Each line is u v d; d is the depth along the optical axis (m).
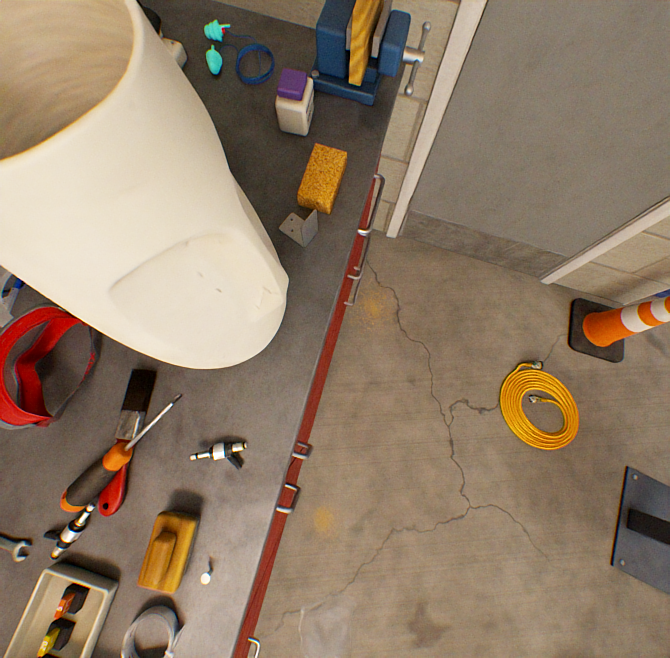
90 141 0.126
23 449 0.409
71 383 0.433
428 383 1.356
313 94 0.536
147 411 0.428
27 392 0.422
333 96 0.582
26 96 0.204
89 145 0.126
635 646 1.144
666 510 1.255
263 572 0.703
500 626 1.142
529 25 0.664
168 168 0.159
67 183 0.130
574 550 1.215
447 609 1.148
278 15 0.788
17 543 0.379
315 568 1.163
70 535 0.371
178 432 0.423
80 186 0.133
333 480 1.242
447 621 1.139
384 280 1.470
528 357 1.404
